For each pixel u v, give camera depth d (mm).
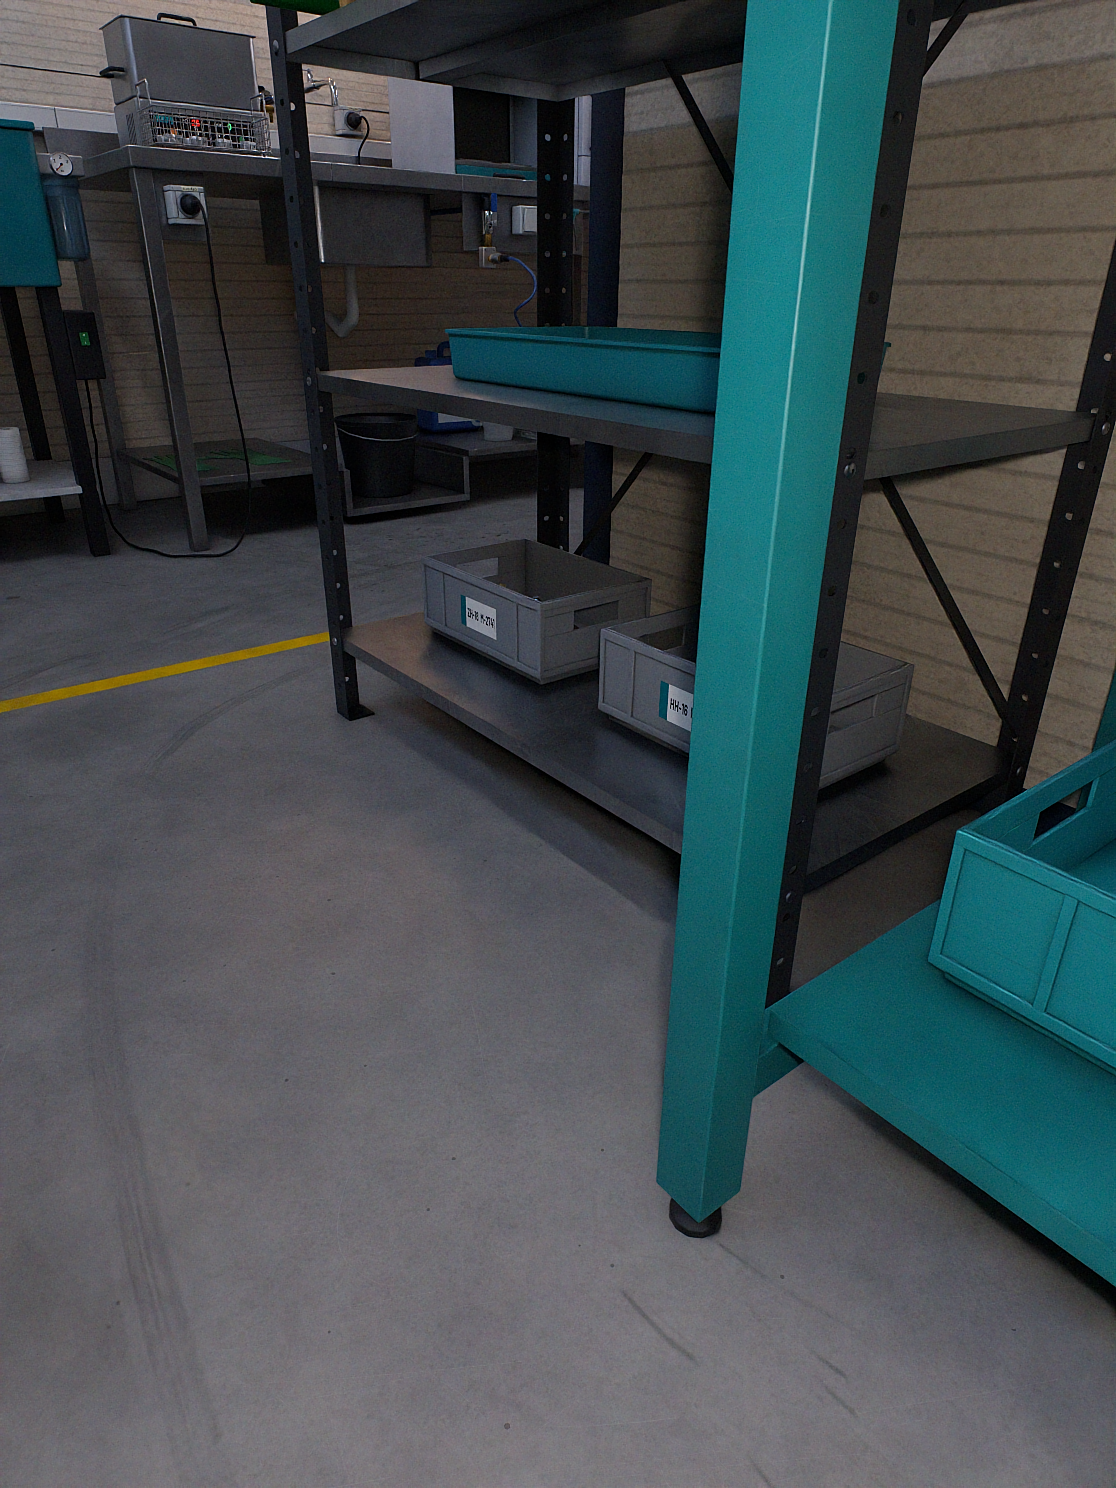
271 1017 900
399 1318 639
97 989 934
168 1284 659
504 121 3031
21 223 2060
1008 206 1037
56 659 1750
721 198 1327
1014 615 1152
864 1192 731
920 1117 547
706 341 1182
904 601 1267
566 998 928
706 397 907
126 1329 631
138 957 979
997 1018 619
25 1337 625
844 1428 580
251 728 1486
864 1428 580
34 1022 891
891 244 641
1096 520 1051
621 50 1192
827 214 405
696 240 1379
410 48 1192
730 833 537
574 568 1457
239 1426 578
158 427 3001
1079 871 750
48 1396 592
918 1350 623
